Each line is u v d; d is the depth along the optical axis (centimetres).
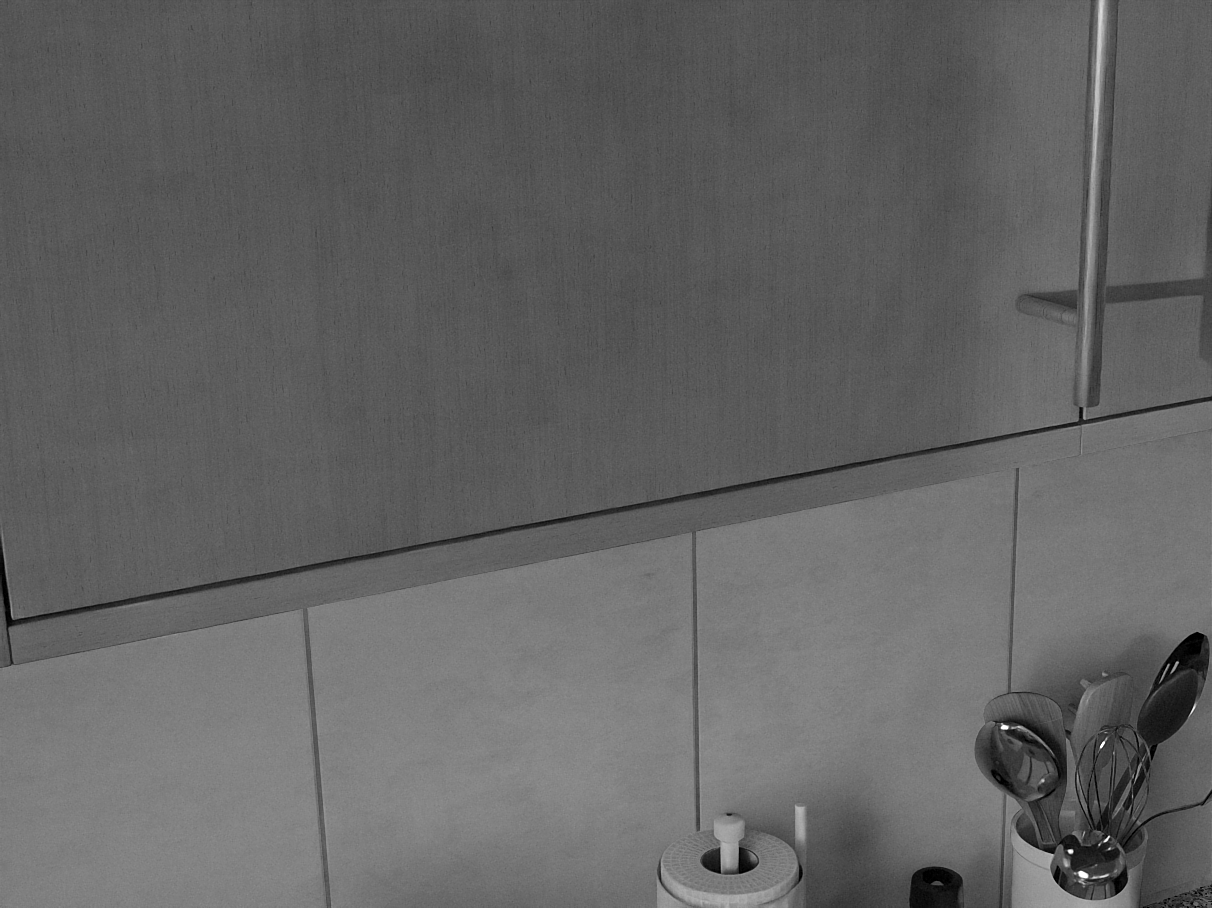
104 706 121.4
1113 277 105.9
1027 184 101.6
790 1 92.2
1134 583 160.4
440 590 130.4
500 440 91.0
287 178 83.0
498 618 133.0
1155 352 108.8
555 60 87.4
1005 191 101.0
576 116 88.5
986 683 155.6
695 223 92.9
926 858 157.4
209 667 124.0
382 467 88.5
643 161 90.7
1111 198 104.4
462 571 91.8
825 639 146.8
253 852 128.9
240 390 84.4
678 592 139.4
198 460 84.3
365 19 82.8
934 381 102.0
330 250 84.7
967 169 99.5
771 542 142.1
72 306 80.1
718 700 143.5
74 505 82.3
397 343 87.3
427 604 130.2
